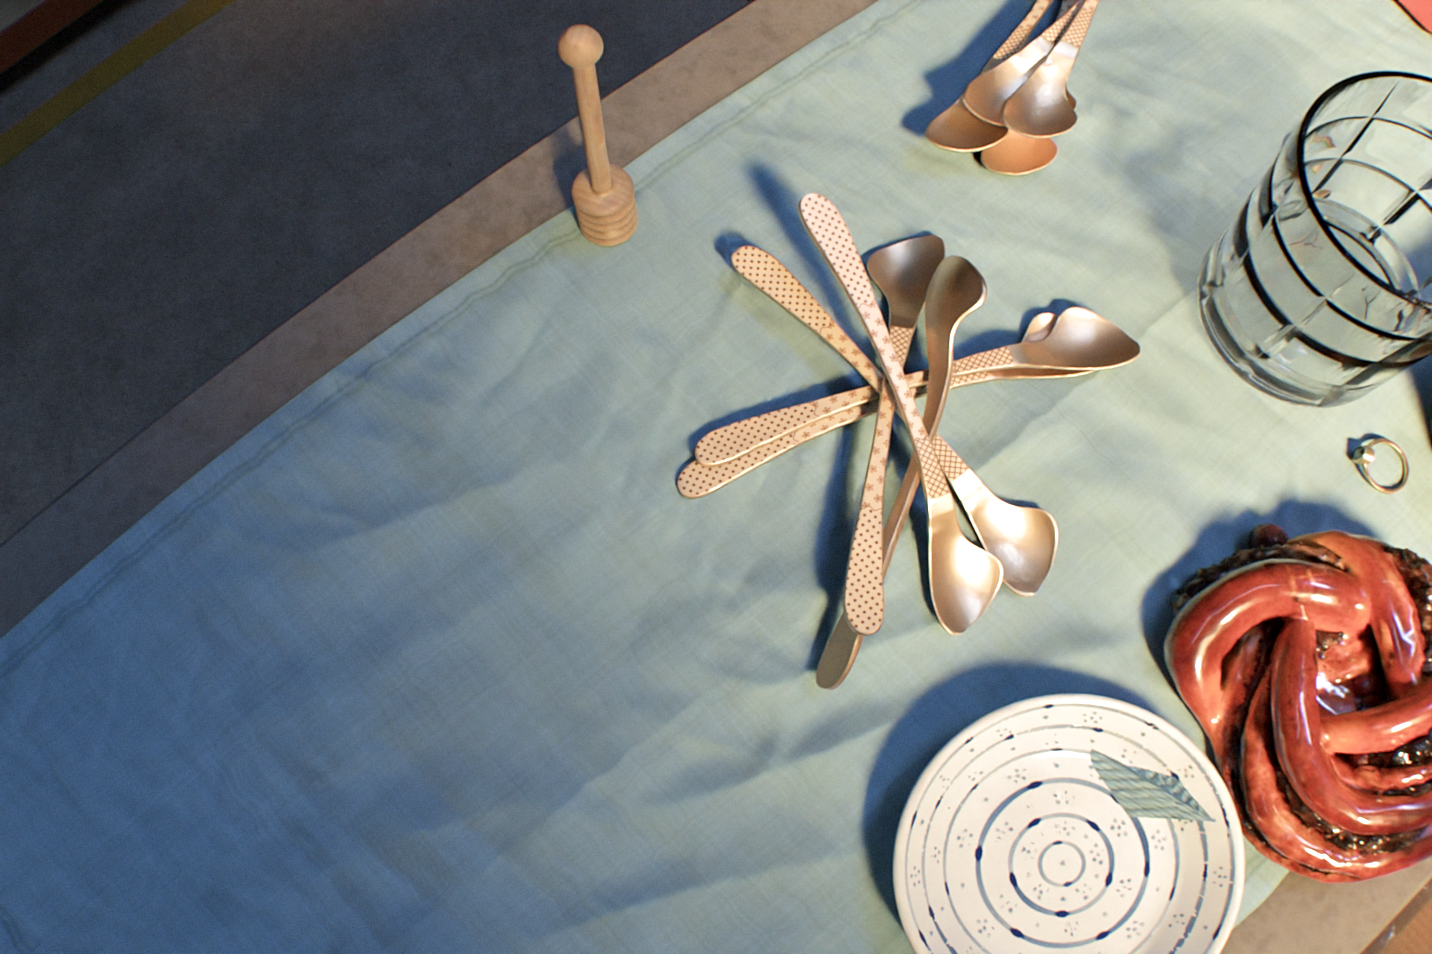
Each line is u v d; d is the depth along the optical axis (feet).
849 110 1.382
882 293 1.307
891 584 1.226
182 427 1.295
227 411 1.299
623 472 1.267
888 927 1.138
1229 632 1.137
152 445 1.290
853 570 1.162
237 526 1.260
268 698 1.209
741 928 1.141
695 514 1.254
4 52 4.433
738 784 1.179
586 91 1.067
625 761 1.185
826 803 1.172
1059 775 1.149
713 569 1.238
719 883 1.153
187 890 1.157
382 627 1.228
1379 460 1.255
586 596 1.233
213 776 1.188
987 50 1.404
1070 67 1.303
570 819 1.171
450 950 1.139
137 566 1.250
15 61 4.512
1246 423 1.269
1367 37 1.411
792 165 1.363
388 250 1.347
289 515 1.262
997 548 1.230
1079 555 1.231
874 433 1.208
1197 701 1.151
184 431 1.294
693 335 1.307
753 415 1.281
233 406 1.300
